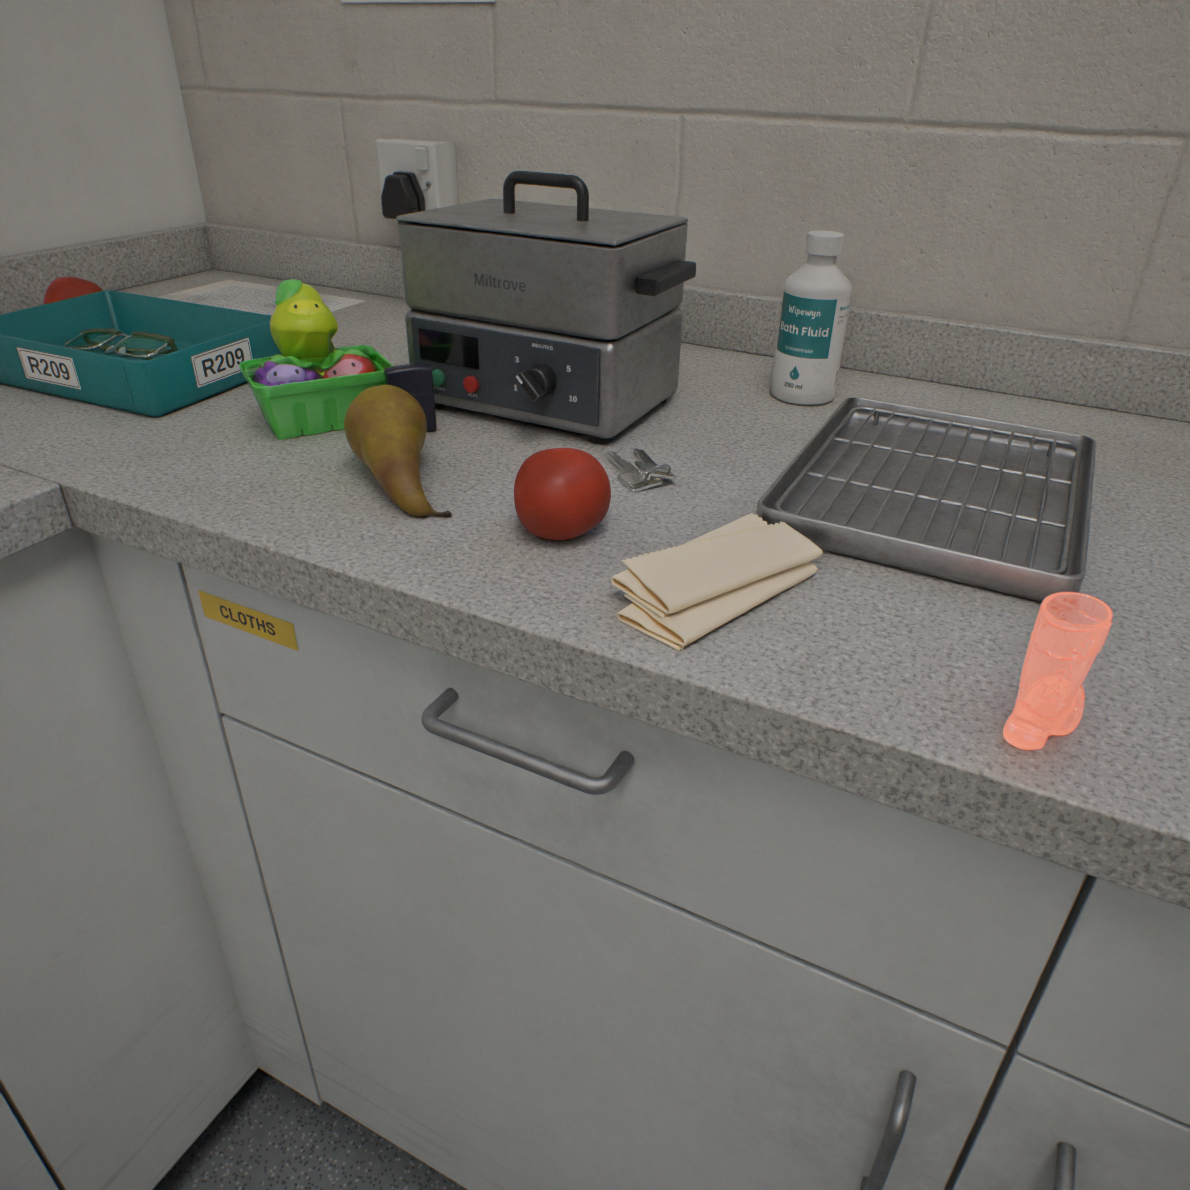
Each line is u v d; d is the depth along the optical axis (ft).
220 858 2.829
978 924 1.531
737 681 1.493
